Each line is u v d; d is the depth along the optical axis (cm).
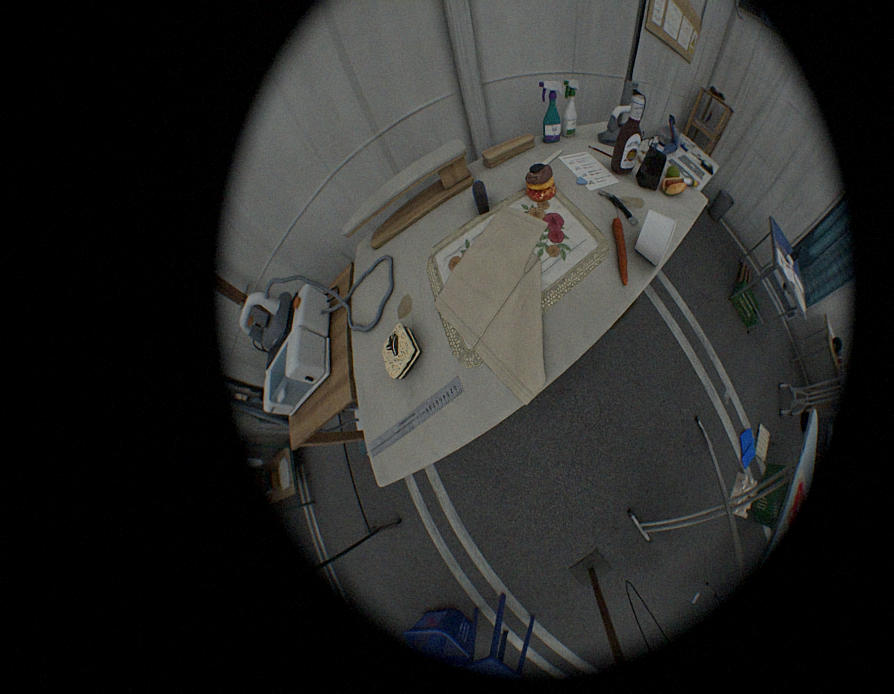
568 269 37.7
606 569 47.2
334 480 56.0
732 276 135.4
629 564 46.1
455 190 49.7
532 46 43.3
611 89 75.2
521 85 54.9
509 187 50.6
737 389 85.8
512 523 68.9
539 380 27.6
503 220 44.1
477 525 66.9
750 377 86.2
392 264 39.9
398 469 20.5
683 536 45.7
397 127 39.8
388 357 26.1
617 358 112.4
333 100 18.1
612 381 106.2
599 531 63.0
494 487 79.9
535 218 44.0
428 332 32.6
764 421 62.2
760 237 123.1
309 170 22.9
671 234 28.6
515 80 52.1
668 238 29.2
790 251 63.2
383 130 36.9
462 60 35.2
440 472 81.5
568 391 105.6
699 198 51.7
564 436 93.7
